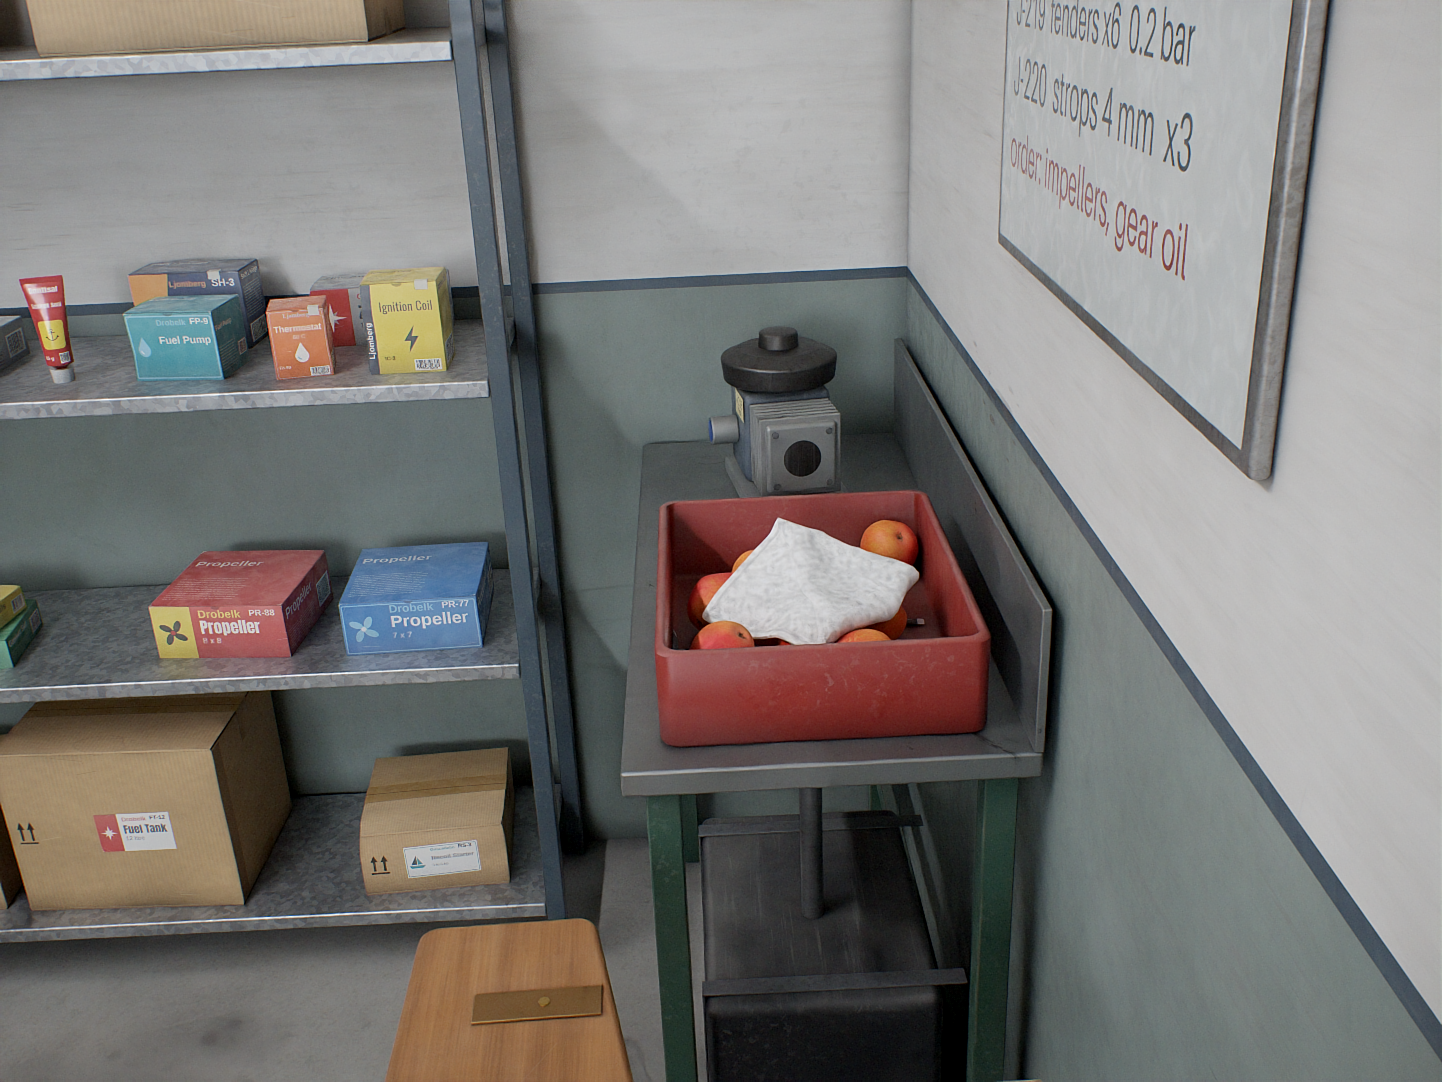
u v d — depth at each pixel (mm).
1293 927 843
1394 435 692
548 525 2356
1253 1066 918
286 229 2195
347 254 2213
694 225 2208
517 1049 1131
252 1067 2152
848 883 1834
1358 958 758
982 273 1661
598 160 2165
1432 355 653
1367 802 740
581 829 2602
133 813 2226
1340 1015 784
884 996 1638
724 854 1903
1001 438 1598
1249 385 831
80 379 2009
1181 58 917
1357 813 752
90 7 1745
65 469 2342
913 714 1428
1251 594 884
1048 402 1376
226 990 2316
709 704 1418
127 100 2113
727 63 2114
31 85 2101
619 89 2125
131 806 2221
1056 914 1443
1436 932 675
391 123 2136
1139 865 1148
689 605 1635
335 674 2092
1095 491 1226
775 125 2151
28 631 2217
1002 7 1492
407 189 2175
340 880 2347
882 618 1523
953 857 2067
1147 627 1097
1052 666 1410
